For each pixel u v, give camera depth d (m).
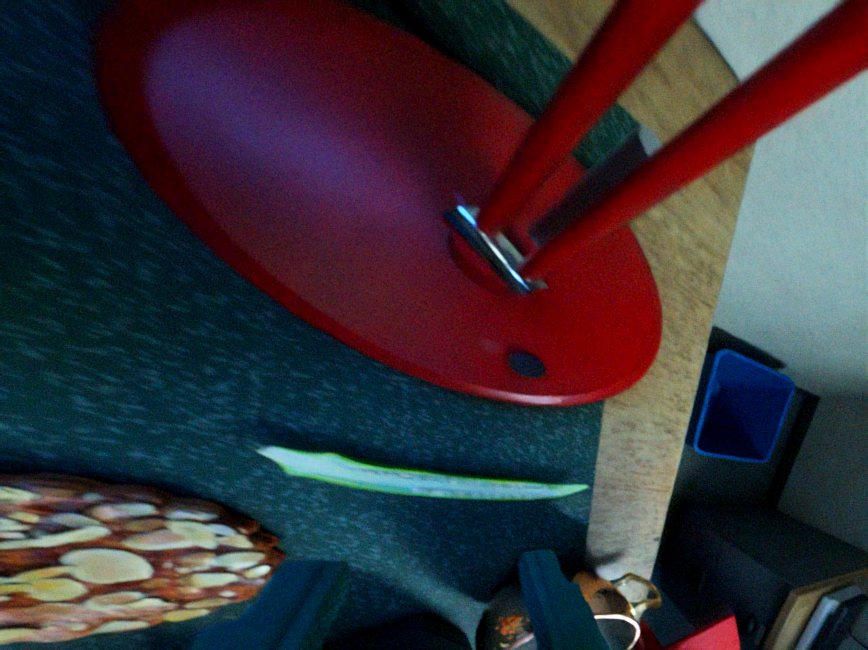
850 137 0.200
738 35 0.162
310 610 0.080
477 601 0.240
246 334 0.127
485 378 0.166
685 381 0.252
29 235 0.097
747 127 0.059
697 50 0.163
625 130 0.162
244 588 0.154
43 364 0.107
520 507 0.224
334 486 0.163
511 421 0.195
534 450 0.211
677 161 0.069
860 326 0.481
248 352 0.129
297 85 0.102
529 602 0.115
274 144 0.104
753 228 0.312
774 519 1.238
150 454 0.128
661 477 0.285
